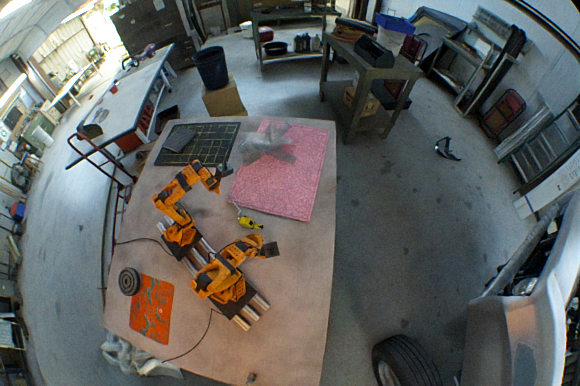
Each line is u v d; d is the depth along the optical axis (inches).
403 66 43.70
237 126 36.97
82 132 34.35
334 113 81.34
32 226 60.92
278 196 30.27
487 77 59.47
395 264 54.47
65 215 64.16
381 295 50.86
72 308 44.36
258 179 31.61
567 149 24.94
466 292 47.65
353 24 45.96
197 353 20.63
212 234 28.14
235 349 21.20
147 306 23.08
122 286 21.68
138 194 31.48
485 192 63.55
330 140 34.89
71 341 36.75
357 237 58.66
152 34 74.71
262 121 37.19
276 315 23.31
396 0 99.08
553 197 34.63
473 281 48.87
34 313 35.67
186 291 24.52
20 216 60.31
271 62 103.51
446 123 81.01
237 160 33.55
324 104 84.05
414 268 53.43
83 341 38.66
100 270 52.18
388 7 112.78
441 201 62.61
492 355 12.27
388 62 40.46
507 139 64.17
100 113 49.02
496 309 14.59
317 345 21.39
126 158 76.33
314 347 21.29
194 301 23.95
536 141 47.84
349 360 43.14
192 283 15.70
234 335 22.08
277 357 20.78
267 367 20.13
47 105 92.18
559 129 27.19
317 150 33.75
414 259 54.63
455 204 61.84
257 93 89.08
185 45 92.14
